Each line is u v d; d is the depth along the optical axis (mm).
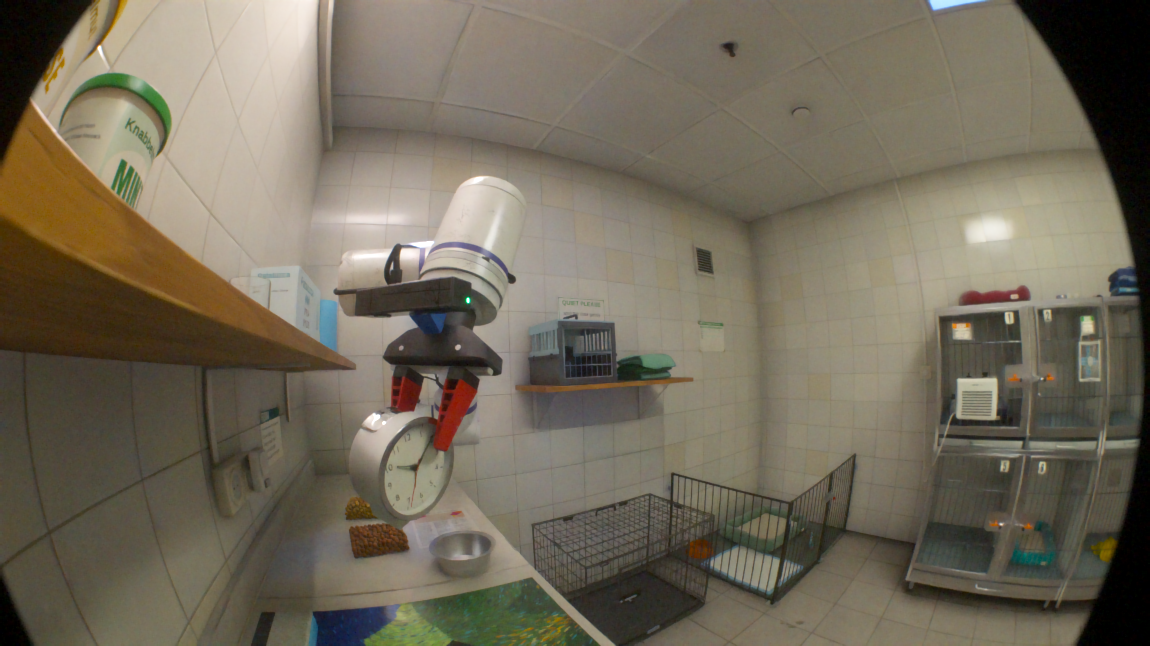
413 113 1373
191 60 171
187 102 213
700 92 1270
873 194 1726
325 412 1359
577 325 1560
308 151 1015
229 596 339
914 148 1133
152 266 60
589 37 992
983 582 634
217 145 351
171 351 189
